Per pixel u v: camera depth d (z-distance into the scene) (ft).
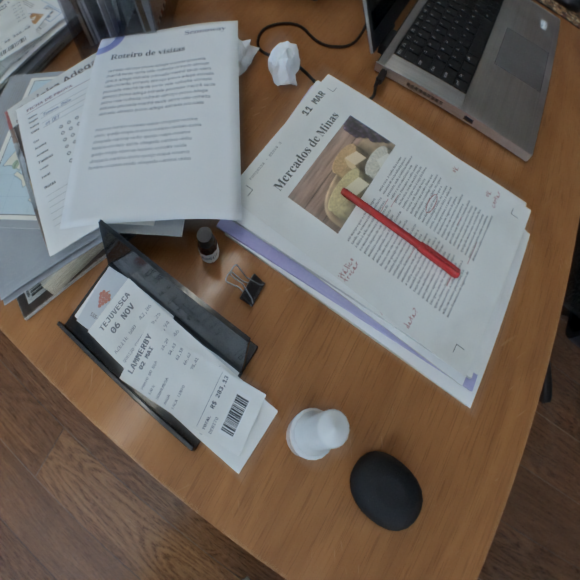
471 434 1.095
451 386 1.126
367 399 1.125
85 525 3.056
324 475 1.053
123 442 1.063
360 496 0.958
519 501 3.203
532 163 1.443
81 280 1.221
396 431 1.096
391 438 1.090
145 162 1.204
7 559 2.893
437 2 1.694
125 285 1.165
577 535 3.077
